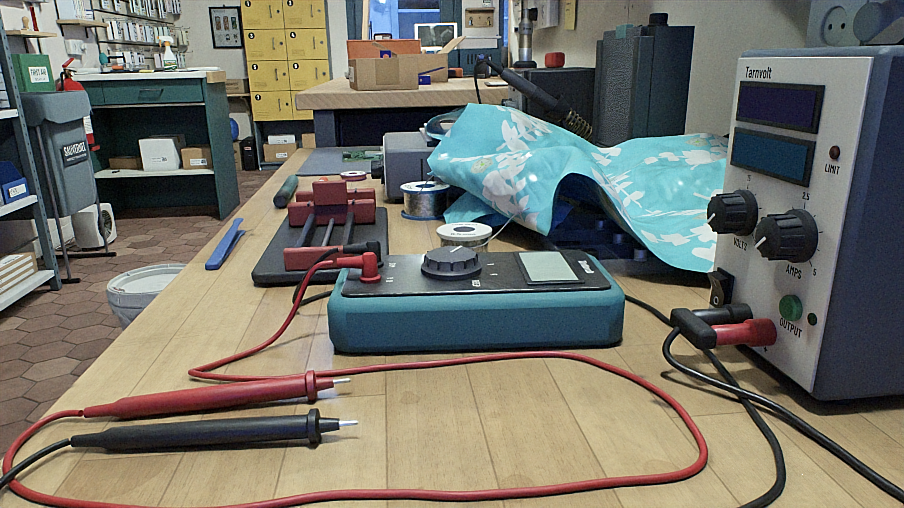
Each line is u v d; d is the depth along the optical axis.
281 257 0.471
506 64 2.379
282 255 0.475
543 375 0.310
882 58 0.224
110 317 2.439
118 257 3.207
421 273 0.360
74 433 0.268
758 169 0.297
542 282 0.338
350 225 0.508
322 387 0.290
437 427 0.268
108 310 2.509
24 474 0.242
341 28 5.734
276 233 0.537
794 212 0.268
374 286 0.340
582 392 0.293
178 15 5.562
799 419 0.259
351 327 0.328
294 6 5.297
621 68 0.746
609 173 0.680
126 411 0.275
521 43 1.096
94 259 3.182
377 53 2.457
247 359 0.333
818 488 0.225
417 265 0.374
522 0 2.146
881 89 0.227
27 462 0.240
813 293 0.264
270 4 5.273
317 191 0.541
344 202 0.547
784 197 0.280
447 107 1.987
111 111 4.098
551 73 0.965
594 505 0.219
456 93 1.174
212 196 4.337
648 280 0.438
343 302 0.327
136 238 3.556
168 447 0.255
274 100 5.518
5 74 2.457
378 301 0.327
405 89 1.192
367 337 0.330
